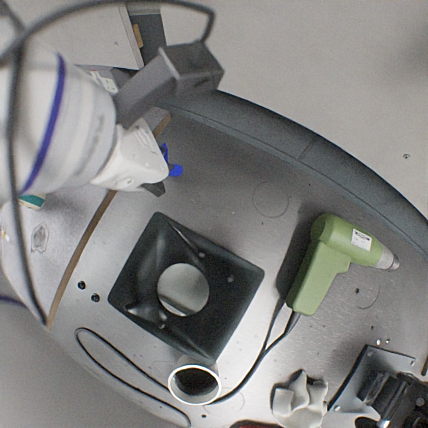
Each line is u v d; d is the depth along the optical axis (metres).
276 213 0.314
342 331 0.250
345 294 0.270
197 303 0.273
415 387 0.101
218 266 0.204
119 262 0.291
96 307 0.267
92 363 0.233
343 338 0.246
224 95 0.287
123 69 0.304
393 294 0.262
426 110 0.089
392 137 0.145
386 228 0.303
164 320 0.187
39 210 0.317
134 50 0.224
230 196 0.323
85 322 0.257
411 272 0.271
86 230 0.310
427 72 0.062
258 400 0.219
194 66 0.108
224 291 0.197
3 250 0.287
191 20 0.147
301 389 0.198
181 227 0.217
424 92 0.078
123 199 0.322
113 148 0.132
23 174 0.060
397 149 0.151
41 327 0.058
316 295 0.227
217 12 0.128
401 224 0.283
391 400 0.121
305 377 0.216
